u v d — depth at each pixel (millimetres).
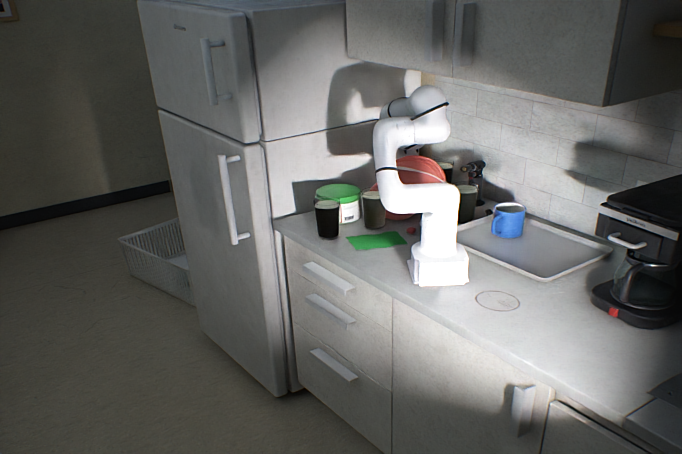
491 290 1610
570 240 1843
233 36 1735
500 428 1547
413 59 1701
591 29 1284
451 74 1617
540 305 1542
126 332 2933
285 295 2236
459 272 1620
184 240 2605
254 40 1775
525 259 1747
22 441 2319
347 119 2056
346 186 2025
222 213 2205
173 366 2695
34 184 3977
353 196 1955
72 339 2893
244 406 2458
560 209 1924
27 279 3407
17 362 2748
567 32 1327
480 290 1611
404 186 1561
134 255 3273
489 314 1512
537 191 1967
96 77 3904
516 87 1476
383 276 1688
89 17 3740
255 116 1874
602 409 1227
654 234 1330
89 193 4189
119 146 4162
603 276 1659
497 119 1988
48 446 2293
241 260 2222
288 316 2287
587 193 1830
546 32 1365
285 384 2429
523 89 1463
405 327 1711
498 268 1711
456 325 1485
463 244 1838
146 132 4219
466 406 1624
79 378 2639
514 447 1531
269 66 1829
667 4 1295
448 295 1594
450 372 1625
